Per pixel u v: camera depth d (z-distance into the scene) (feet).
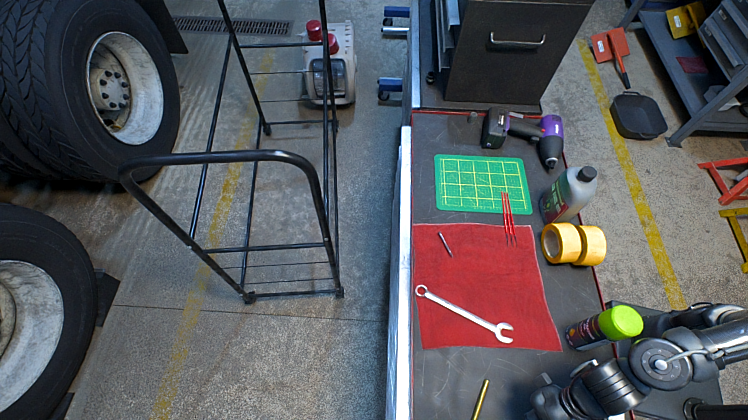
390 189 7.587
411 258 3.411
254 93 7.136
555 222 3.415
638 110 8.752
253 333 6.121
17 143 5.632
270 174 7.761
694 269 6.739
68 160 5.635
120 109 7.356
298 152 8.064
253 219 7.212
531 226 3.581
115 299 6.396
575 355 2.984
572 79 9.303
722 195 7.450
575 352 2.996
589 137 8.331
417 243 3.476
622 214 7.318
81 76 5.448
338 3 10.917
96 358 5.910
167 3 10.866
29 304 5.233
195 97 8.901
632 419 2.752
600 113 8.711
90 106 5.687
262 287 6.520
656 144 8.239
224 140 8.224
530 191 3.787
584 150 8.139
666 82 9.267
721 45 7.002
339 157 8.000
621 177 7.775
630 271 6.712
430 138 4.139
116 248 6.883
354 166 7.880
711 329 1.913
